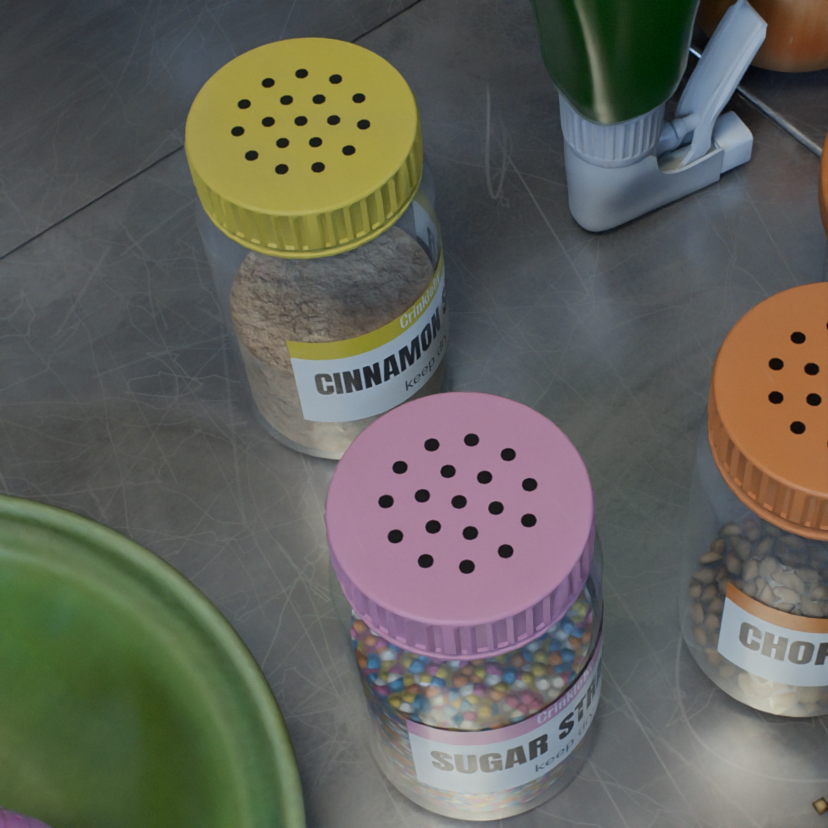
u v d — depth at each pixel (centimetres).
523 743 44.7
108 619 48.8
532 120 62.3
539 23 52.1
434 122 62.4
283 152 46.4
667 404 56.0
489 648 40.4
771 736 50.1
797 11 58.3
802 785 49.4
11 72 54.6
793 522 42.1
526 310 58.1
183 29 58.3
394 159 46.2
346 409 52.5
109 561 49.0
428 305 51.1
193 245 59.9
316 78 47.7
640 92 52.5
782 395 41.8
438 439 41.7
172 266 59.5
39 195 58.9
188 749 47.2
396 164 46.1
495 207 60.3
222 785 46.2
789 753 49.9
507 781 46.4
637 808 49.2
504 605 39.4
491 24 64.8
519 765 45.7
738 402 41.8
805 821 48.8
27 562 49.4
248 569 53.4
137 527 54.3
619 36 49.9
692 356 56.9
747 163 61.0
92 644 49.0
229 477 55.1
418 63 63.9
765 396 41.8
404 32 64.7
